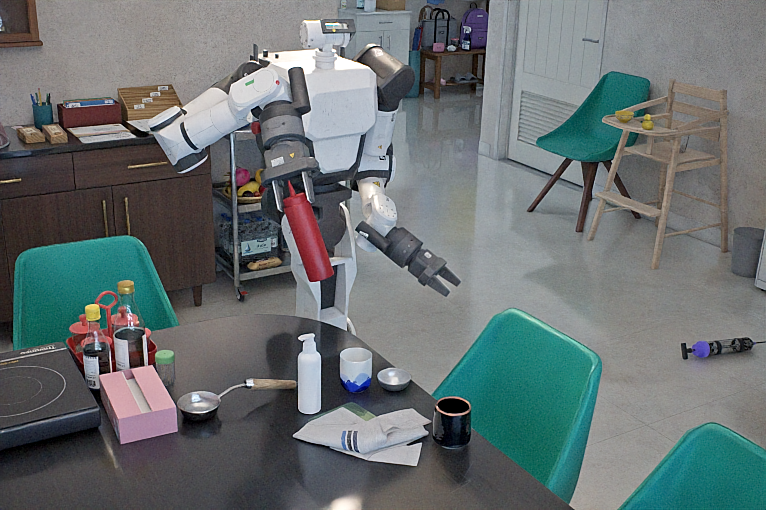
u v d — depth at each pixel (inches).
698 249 205.62
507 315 90.40
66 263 103.10
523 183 250.80
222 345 90.28
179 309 167.99
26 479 68.79
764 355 157.16
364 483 69.51
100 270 105.06
